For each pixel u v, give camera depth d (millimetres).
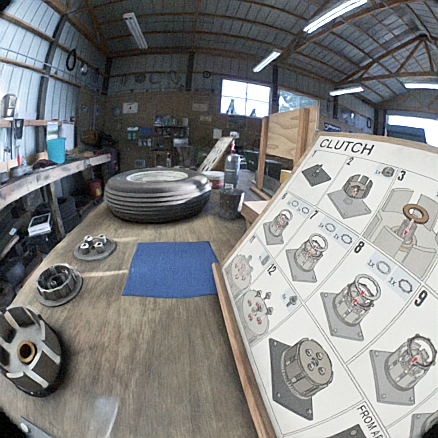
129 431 69
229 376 159
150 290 283
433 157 93
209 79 4103
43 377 68
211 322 238
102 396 99
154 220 509
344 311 123
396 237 113
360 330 101
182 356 180
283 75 4347
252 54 3927
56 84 1712
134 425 79
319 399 84
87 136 2890
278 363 141
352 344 99
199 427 93
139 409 100
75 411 62
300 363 124
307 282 175
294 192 272
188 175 657
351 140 210
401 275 94
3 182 724
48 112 1770
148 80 3792
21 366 61
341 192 193
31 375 62
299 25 2557
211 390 140
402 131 3242
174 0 1925
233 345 188
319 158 256
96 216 534
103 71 3239
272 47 3562
